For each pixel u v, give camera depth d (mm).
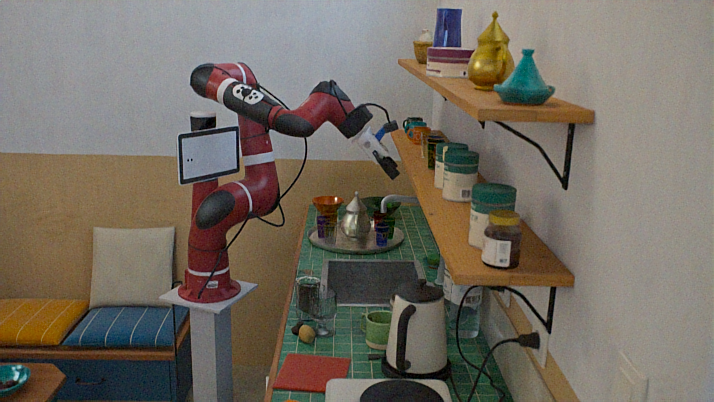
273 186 2171
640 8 936
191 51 2987
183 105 3052
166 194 3164
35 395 2291
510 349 1566
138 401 2925
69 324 2987
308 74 3024
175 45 2979
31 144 3087
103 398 2911
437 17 2020
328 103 1860
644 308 905
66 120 3060
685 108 807
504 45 1328
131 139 3090
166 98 3042
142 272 3102
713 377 748
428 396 1396
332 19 2961
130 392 2906
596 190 1083
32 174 3126
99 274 3102
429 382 1481
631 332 944
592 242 1096
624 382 937
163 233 3150
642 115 923
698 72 780
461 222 1477
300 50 2995
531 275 1170
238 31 2967
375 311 1808
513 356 1538
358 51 3000
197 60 2998
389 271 2424
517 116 1093
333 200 3059
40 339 2838
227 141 2111
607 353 1026
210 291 2128
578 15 1183
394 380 1455
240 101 1908
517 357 1503
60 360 2858
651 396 880
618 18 1010
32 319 2961
